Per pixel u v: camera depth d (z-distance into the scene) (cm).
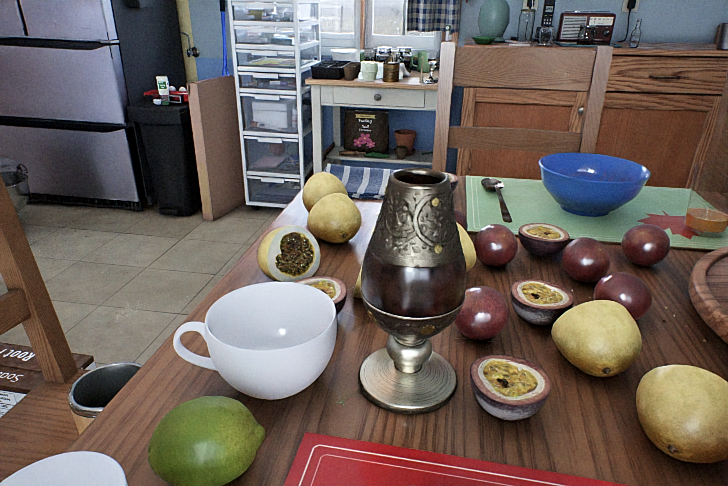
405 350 42.1
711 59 224.3
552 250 64.9
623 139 243.6
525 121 247.4
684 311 56.3
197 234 255.3
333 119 294.0
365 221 77.2
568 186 75.6
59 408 83.9
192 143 267.4
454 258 37.9
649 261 63.8
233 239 250.9
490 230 63.0
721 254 60.2
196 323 41.6
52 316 86.7
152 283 211.5
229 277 61.1
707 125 234.7
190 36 299.1
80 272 218.7
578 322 44.8
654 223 77.3
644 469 37.3
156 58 275.0
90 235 251.9
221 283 59.8
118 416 40.9
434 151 128.6
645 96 234.0
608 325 43.7
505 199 85.5
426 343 42.8
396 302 37.7
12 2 238.2
